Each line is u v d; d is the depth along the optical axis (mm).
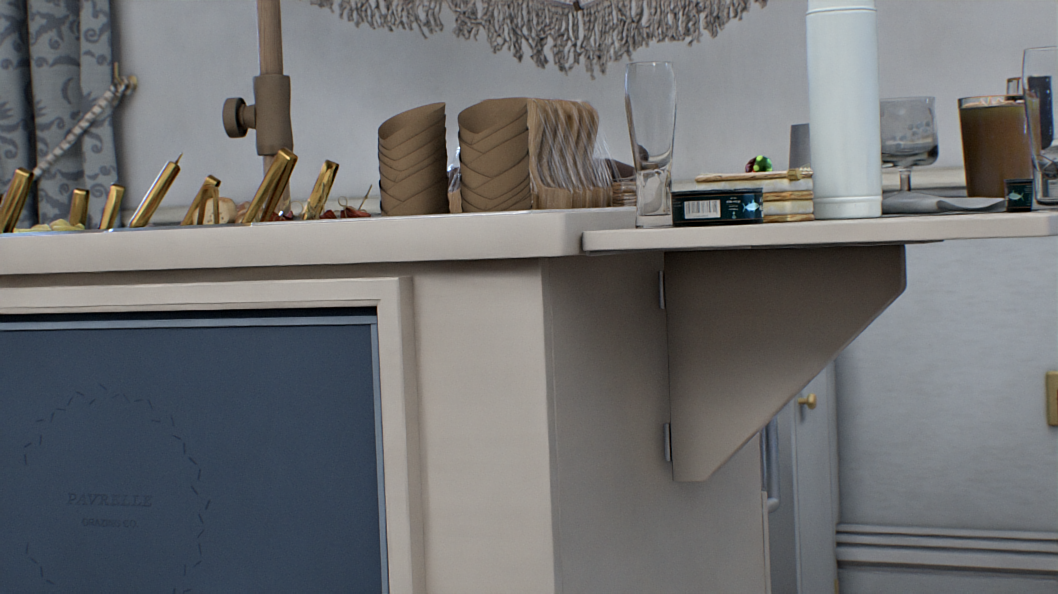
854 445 3365
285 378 2017
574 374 1941
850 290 2012
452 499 1940
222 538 2063
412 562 1938
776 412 2062
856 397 3359
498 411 1911
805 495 3228
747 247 2357
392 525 1941
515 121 2019
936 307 3288
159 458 2095
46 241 2118
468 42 3666
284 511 2026
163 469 2094
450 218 1891
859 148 1963
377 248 1929
